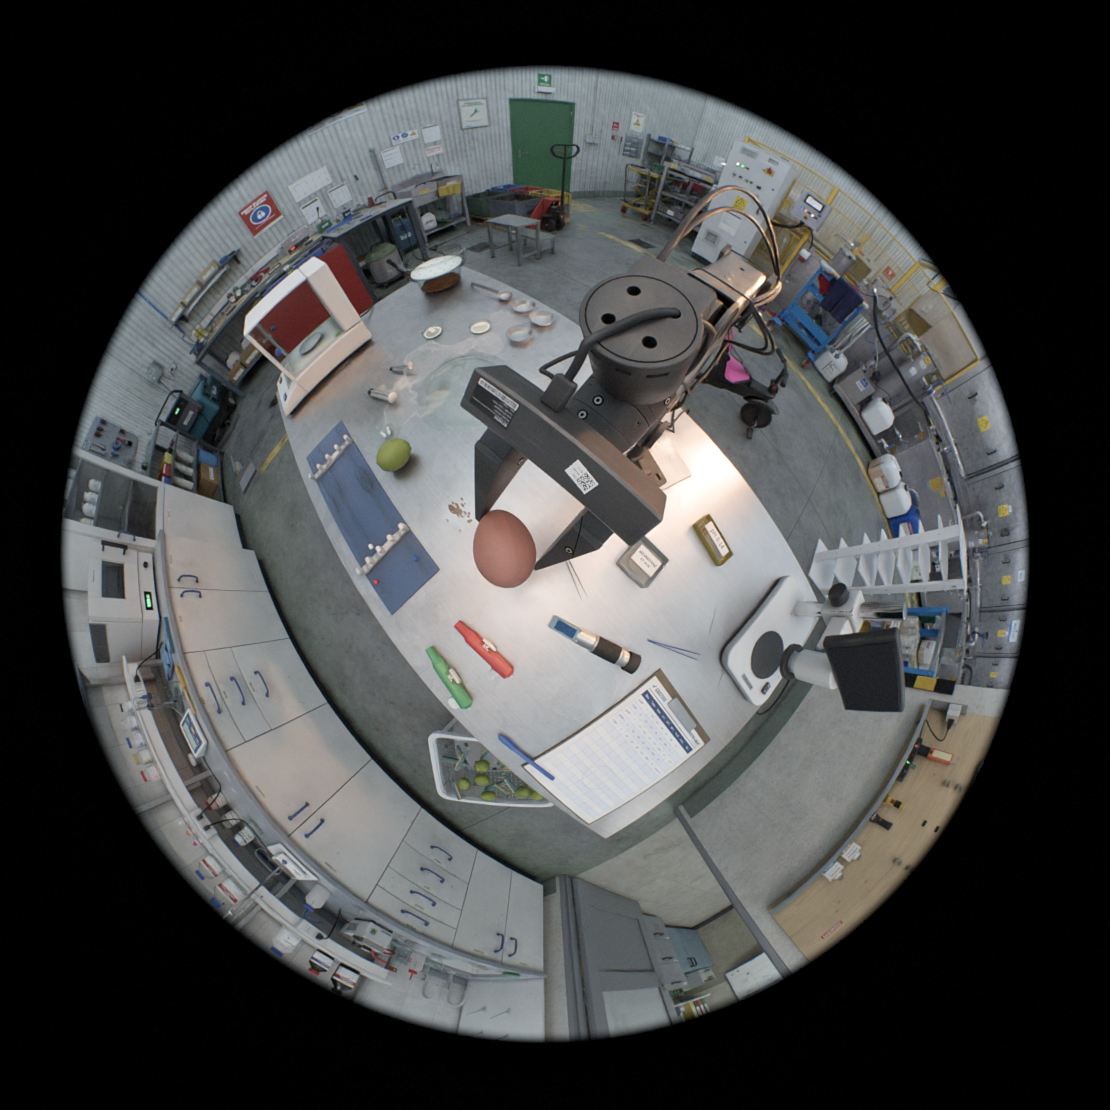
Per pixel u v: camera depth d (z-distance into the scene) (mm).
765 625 428
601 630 457
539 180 1474
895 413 1053
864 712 605
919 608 542
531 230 1447
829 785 501
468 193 1374
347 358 528
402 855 673
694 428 503
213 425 1233
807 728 894
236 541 1170
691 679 447
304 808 497
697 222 76
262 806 348
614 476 126
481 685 445
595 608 461
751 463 1399
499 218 1205
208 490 1183
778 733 1053
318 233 787
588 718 439
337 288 321
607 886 1048
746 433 1424
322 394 515
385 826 767
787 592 435
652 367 100
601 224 1793
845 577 1099
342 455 488
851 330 789
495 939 410
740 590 466
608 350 103
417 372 515
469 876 784
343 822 612
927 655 983
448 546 471
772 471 1397
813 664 281
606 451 135
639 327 96
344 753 956
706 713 438
